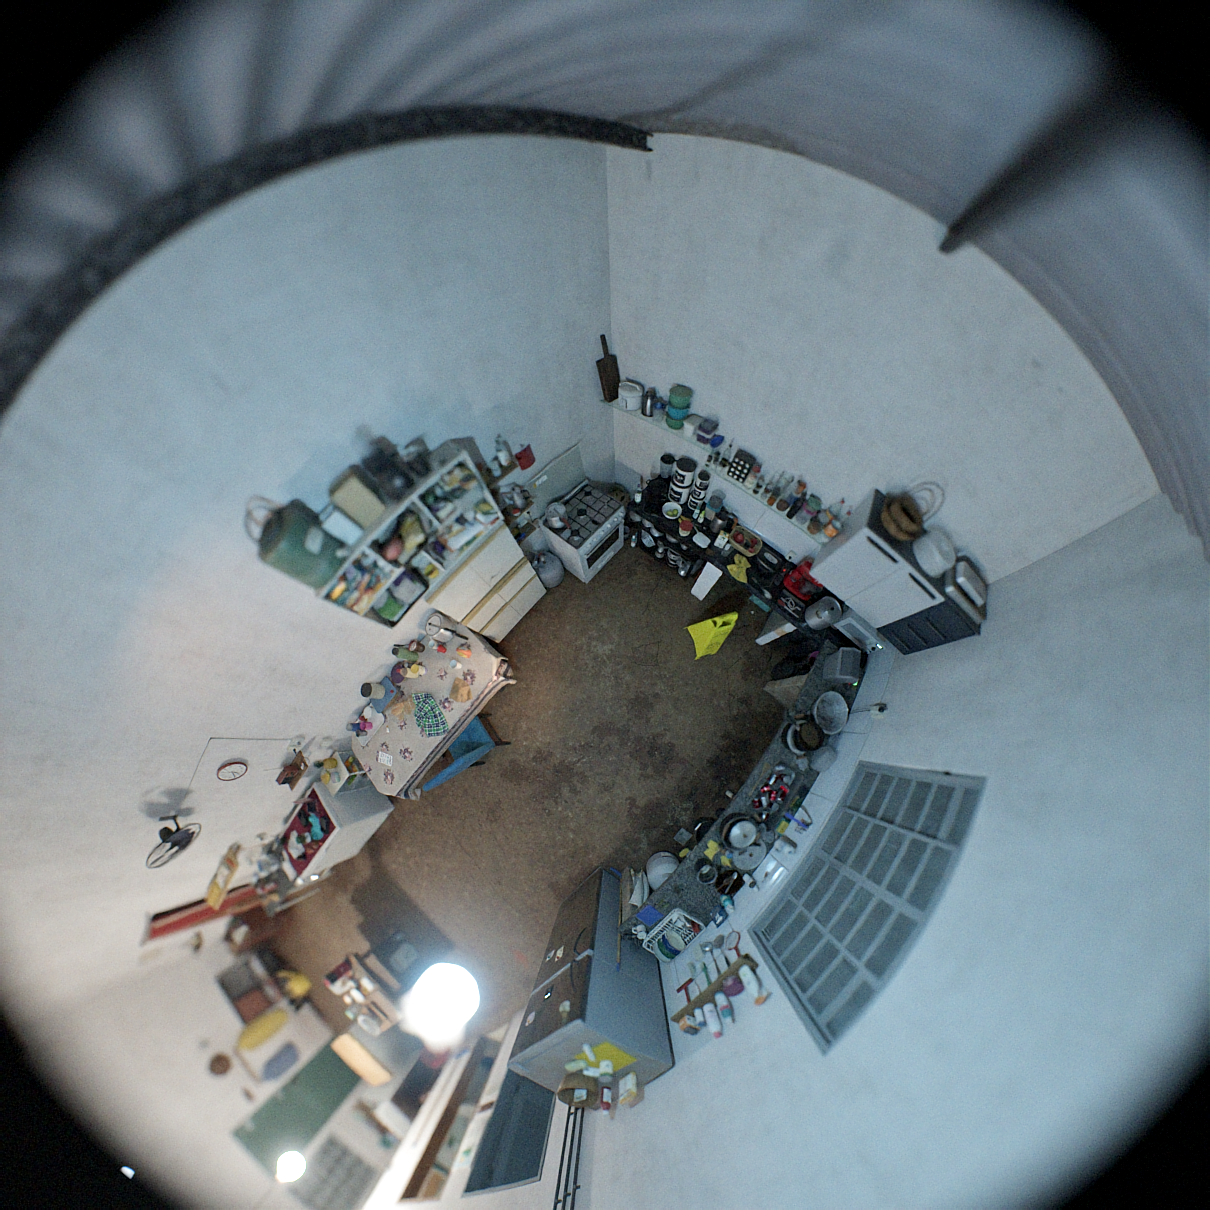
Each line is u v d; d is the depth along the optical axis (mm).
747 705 2915
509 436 1883
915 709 1299
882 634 1753
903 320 660
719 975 894
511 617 3018
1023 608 773
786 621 2541
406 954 1552
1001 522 857
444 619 2303
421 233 555
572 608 3373
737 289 1071
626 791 2617
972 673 987
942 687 1170
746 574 2516
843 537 1628
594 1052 493
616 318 1690
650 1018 733
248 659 972
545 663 3134
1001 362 436
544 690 3023
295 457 814
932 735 1056
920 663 1474
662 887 1531
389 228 455
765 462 1978
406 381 1052
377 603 1579
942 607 1196
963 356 562
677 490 2630
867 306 730
